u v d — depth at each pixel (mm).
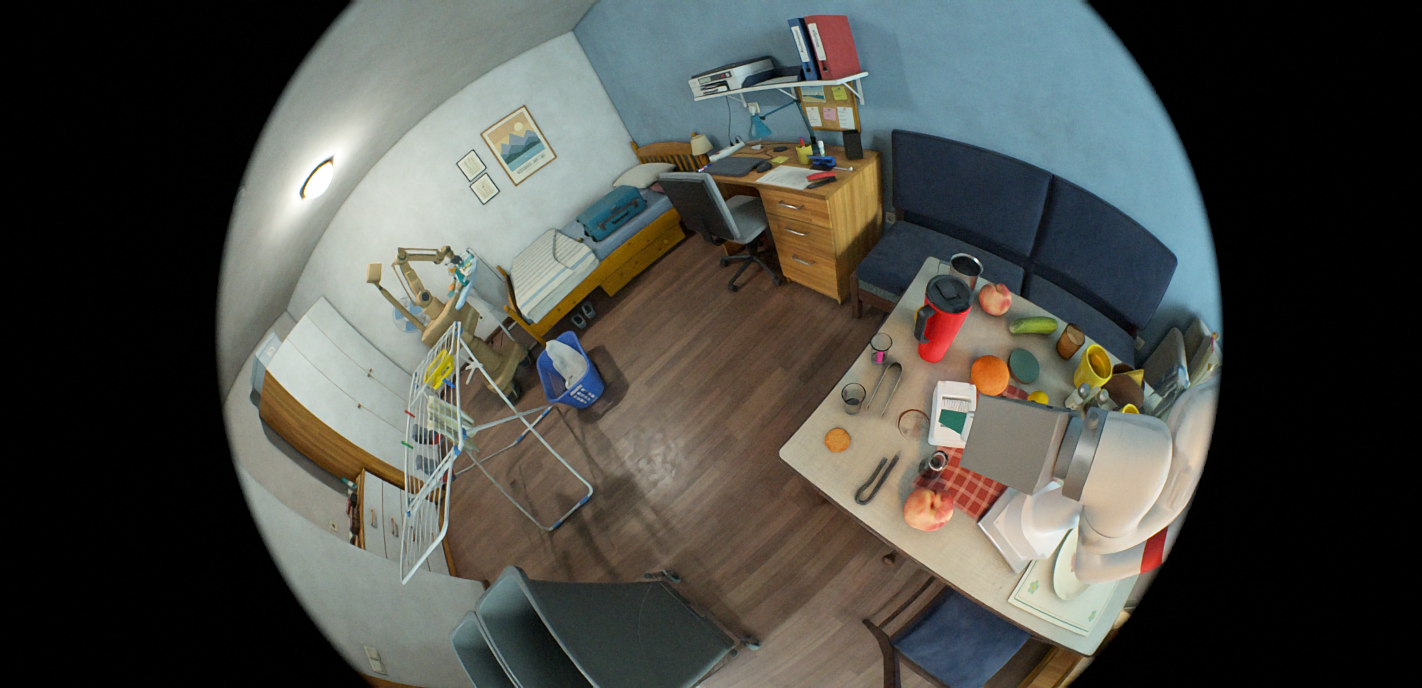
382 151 1218
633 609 640
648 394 1784
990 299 573
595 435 1719
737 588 988
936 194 1139
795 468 591
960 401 511
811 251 1541
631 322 2250
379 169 1338
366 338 1838
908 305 729
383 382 1827
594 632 439
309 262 997
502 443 1937
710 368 1755
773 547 1067
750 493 1252
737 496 1261
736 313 1952
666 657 485
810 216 1347
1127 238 369
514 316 1999
